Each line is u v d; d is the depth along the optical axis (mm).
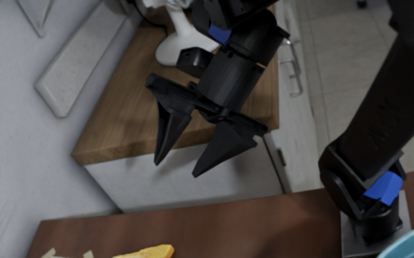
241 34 406
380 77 246
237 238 529
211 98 420
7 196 667
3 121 693
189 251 542
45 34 851
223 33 423
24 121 748
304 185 1038
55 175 808
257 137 737
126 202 946
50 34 868
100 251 602
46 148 797
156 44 1106
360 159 338
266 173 804
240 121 472
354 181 363
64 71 854
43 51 837
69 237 653
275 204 548
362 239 435
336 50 2317
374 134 293
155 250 547
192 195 888
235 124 465
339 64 2204
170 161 817
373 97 266
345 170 367
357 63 2148
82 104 948
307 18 2740
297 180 932
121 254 582
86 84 978
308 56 2380
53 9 889
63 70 852
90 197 907
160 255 536
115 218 647
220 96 418
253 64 410
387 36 2229
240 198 873
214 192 870
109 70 1093
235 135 459
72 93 870
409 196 465
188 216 592
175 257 543
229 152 458
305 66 2314
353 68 2129
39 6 840
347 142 341
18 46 761
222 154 460
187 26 972
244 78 414
